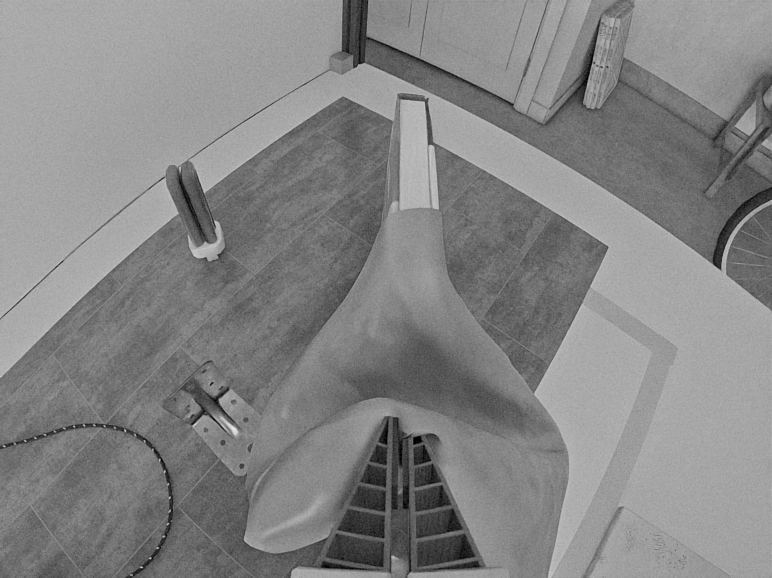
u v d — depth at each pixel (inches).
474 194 21.08
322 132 22.52
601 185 64.29
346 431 6.38
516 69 66.84
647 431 15.46
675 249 20.87
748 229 64.66
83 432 13.34
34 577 10.62
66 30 11.59
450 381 9.68
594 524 13.47
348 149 21.96
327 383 10.67
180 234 18.28
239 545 12.24
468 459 5.89
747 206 43.54
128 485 12.68
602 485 14.26
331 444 6.23
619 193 63.89
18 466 12.25
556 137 69.44
